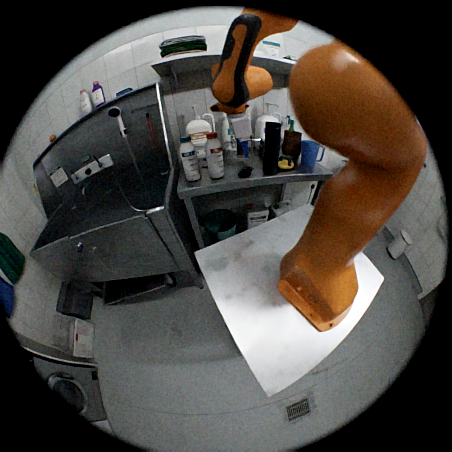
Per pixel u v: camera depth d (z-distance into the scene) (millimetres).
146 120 665
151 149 824
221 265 346
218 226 1300
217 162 568
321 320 218
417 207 581
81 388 292
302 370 166
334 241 158
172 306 1094
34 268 637
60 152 546
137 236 528
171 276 1286
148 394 565
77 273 671
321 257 189
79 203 929
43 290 691
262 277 314
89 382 427
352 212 122
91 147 653
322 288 200
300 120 82
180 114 706
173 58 281
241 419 431
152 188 1053
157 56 351
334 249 163
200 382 673
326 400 374
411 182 57
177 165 863
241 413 471
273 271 320
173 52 281
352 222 124
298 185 1303
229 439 282
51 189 669
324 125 62
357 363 494
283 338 219
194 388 639
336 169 1185
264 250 361
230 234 1092
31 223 655
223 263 349
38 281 654
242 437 290
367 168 112
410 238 720
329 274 189
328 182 159
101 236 483
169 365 761
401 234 827
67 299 959
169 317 1030
